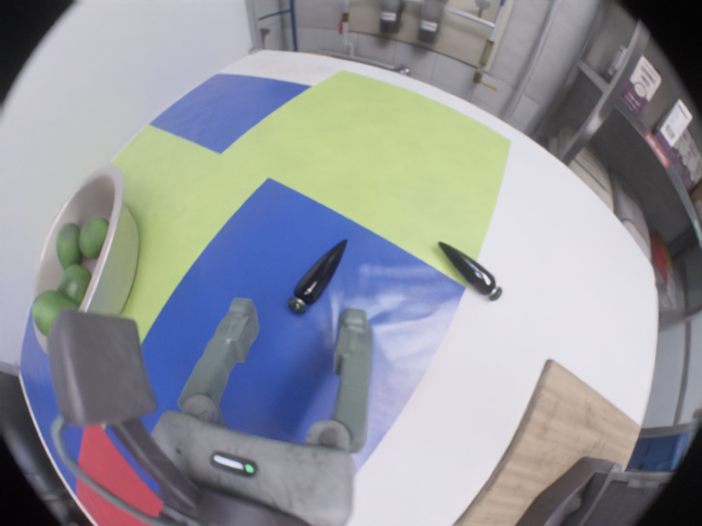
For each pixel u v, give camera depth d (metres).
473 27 0.538
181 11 0.209
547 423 0.168
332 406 0.195
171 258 0.241
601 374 0.193
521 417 0.186
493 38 0.494
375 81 0.382
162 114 0.365
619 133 0.440
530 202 0.286
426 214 0.267
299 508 0.052
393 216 0.264
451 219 0.266
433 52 0.750
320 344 0.215
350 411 0.106
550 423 0.168
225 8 0.287
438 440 0.183
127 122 0.309
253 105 0.347
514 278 0.243
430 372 0.207
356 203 0.269
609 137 0.501
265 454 0.070
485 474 0.164
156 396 0.184
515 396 0.195
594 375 0.194
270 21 0.796
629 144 0.426
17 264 0.140
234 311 0.160
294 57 0.437
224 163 0.293
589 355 0.205
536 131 0.755
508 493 0.141
